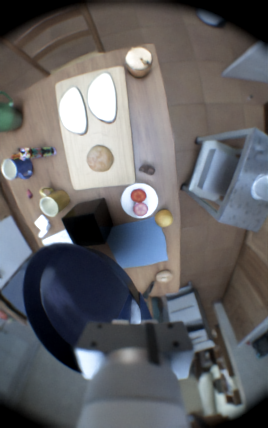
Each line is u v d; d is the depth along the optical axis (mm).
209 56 624
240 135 473
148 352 83
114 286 284
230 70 582
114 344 101
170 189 482
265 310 906
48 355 1609
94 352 91
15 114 329
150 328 117
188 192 1007
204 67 686
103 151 376
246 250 1299
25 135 412
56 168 473
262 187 438
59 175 485
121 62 289
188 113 903
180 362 87
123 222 562
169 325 121
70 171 455
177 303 1620
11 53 602
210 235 1427
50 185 507
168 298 1836
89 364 91
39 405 850
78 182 472
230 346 1298
